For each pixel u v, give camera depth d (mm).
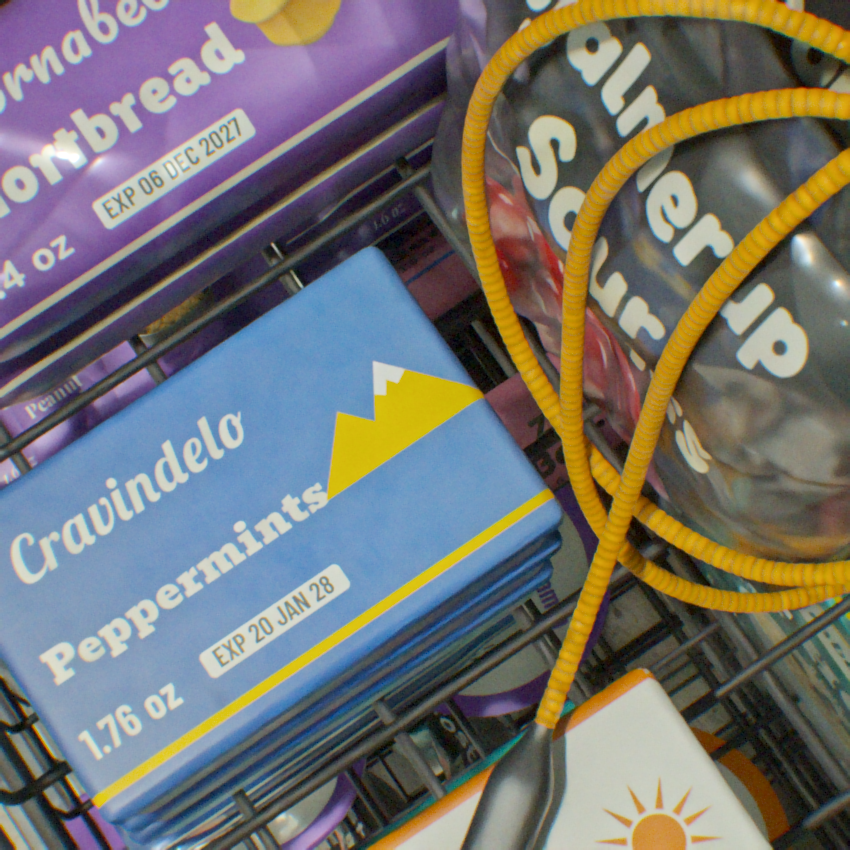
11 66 467
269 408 441
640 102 377
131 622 434
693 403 395
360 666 446
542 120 393
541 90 390
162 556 436
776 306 363
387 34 468
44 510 439
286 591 434
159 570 435
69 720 431
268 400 441
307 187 495
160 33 467
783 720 1754
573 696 498
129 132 463
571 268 391
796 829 487
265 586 434
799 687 705
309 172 494
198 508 437
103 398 739
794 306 361
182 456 440
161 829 471
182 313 743
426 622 448
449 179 480
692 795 445
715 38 359
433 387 440
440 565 433
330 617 432
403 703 721
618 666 1006
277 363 442
